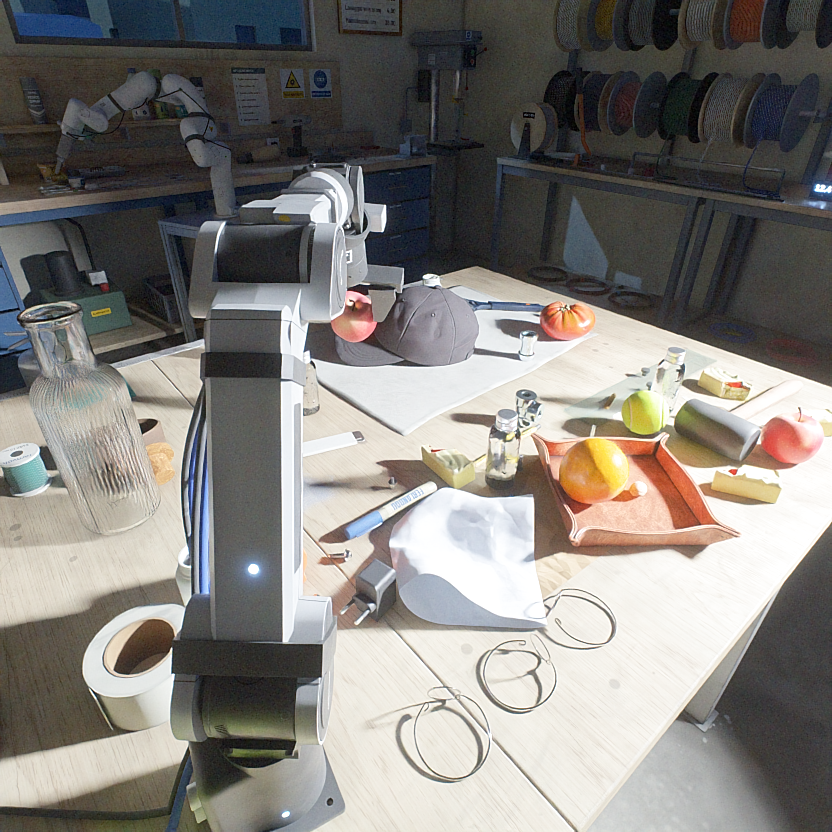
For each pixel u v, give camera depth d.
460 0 3.860
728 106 2.577
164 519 0.667
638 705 0.477
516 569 0.603
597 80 3.057
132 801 0.411
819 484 0.734
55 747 0.444
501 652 0.519
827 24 2.284
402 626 0.542
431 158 3.409
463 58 3.505
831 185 2.290
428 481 0.732
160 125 2.864
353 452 0.786
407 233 3.563
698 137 2.841
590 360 1.041
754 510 0.690
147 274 3.289
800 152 2.686
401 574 0.550
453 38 3.447
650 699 0.482
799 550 0.633
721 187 2.590
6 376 2.447
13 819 0.401
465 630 0.539
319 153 3.330
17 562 0.608
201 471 0.370
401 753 0.442
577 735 0.455
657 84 2.920
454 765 0.435
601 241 3.680
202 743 0.365
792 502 0.703
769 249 2.929
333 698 0.480
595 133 3.461
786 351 2.755
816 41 2.297
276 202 0.399
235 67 3.106
